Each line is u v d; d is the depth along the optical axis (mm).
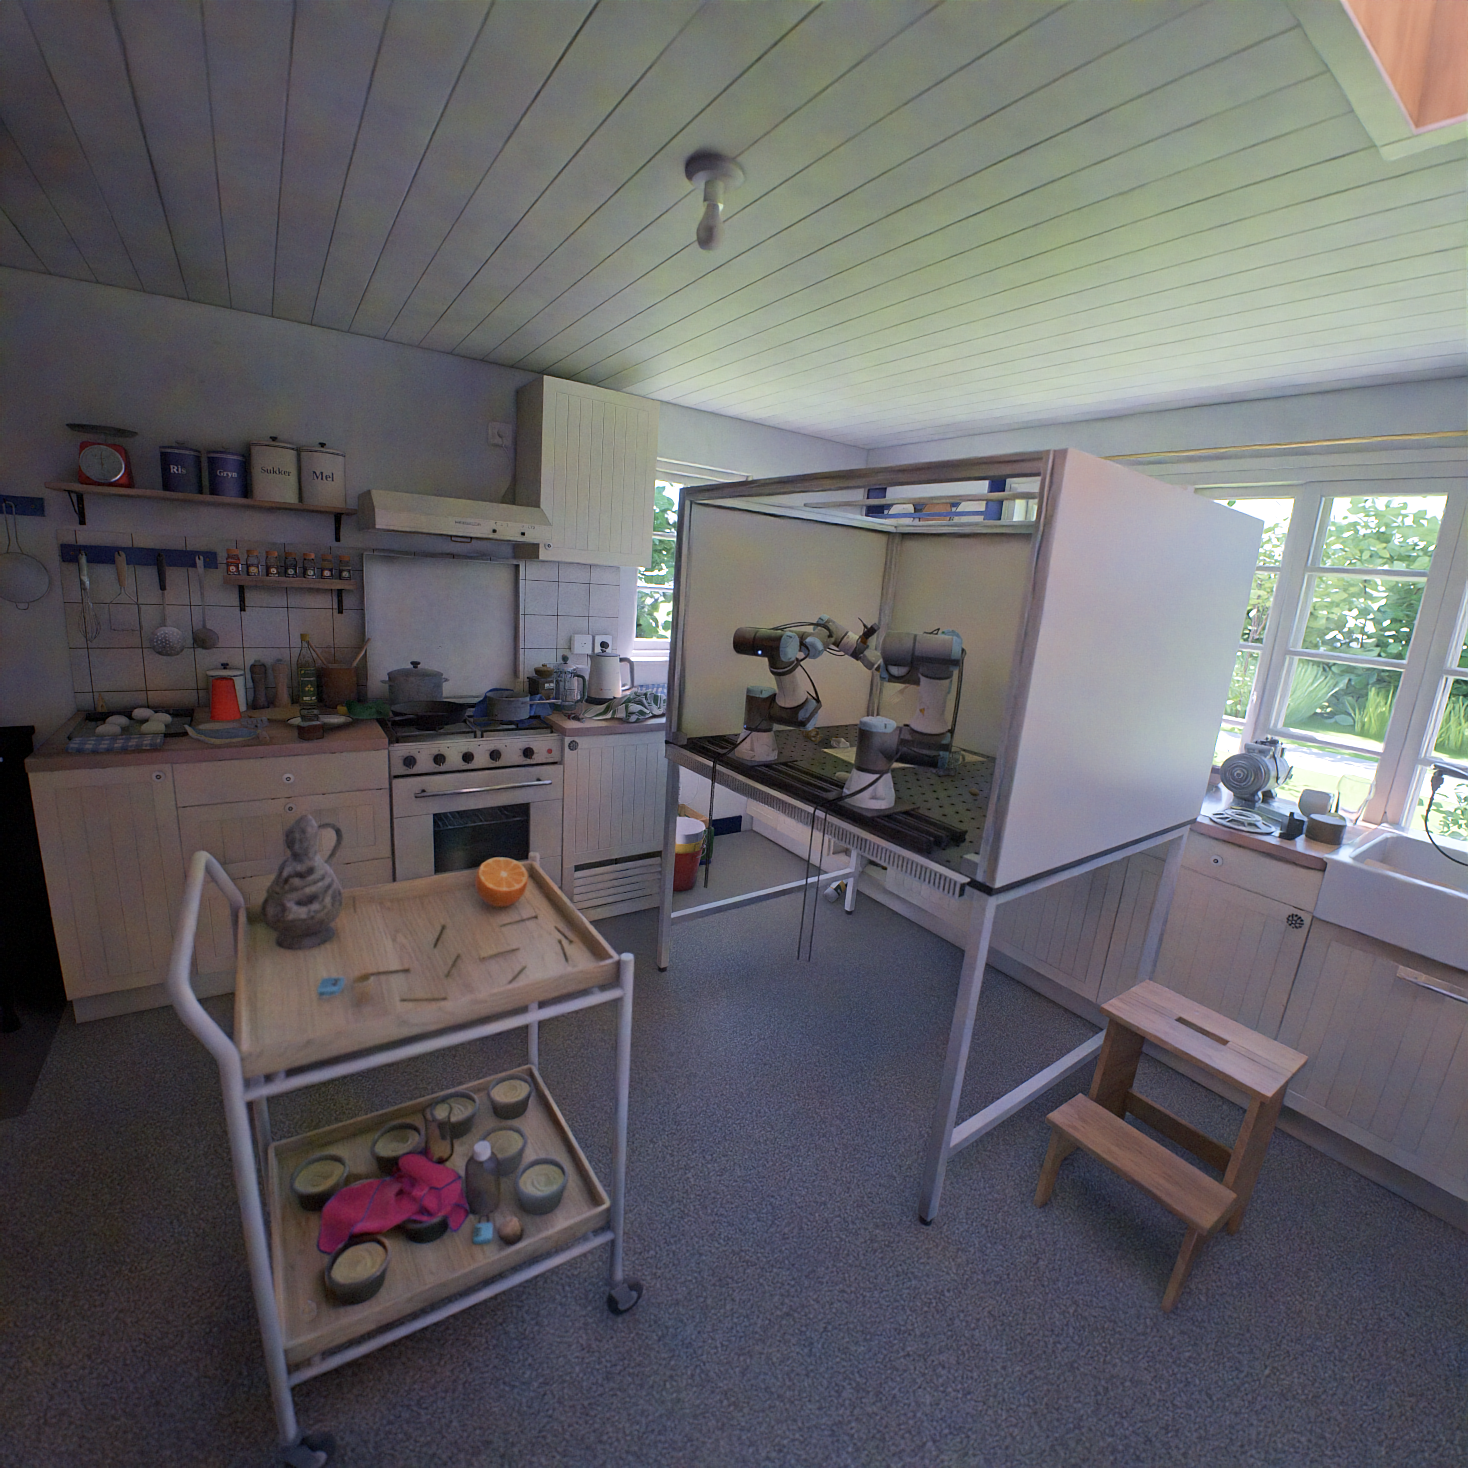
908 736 1641
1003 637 2417
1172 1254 1521
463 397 2705
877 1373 1246
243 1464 1018
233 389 2295
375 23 963
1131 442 2724
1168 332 1871
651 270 1782
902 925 3027
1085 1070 2148
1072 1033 2335
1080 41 905
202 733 2018
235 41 1002
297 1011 989
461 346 2535
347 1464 1037
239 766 2017
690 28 948
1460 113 930
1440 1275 1474
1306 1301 1413
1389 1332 1344
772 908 3095
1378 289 1481
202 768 1965
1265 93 953
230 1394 1111
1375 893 1661
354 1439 1072
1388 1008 1673
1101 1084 1663
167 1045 1919
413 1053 962
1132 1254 1518
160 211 1565
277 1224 1170
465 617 2838
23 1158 1502
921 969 2680
